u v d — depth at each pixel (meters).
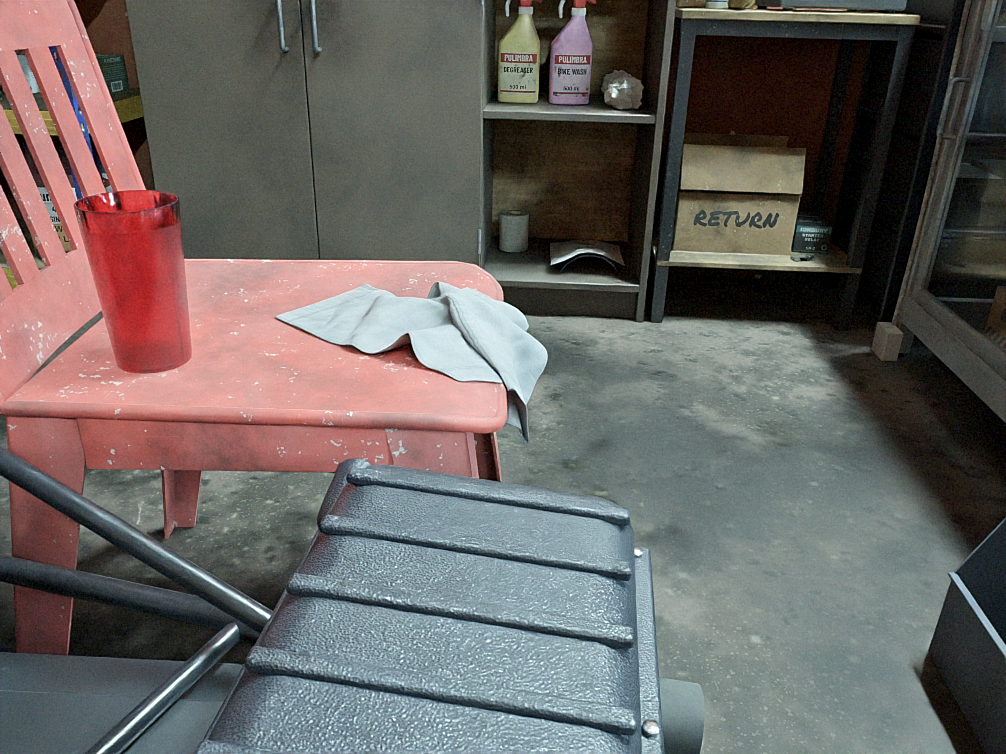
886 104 1.826
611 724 0.374
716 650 1.051
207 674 0.623
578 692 0.392
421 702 0.378
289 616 0.423
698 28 1.784
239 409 0.692
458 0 1.766
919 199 1.819
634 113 1.892
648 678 0.489
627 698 0.401
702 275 2.428
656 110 1.864
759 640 1.069
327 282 1.008
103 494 1.336
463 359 0.802
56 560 0.757
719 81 2.195
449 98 1.854
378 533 0.481
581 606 0.447
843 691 0.994
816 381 1.788
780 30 1.776
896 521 1.318
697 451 1.504
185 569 0.605
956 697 0.985
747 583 1.172
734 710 0.964
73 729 0.565
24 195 0.810
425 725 0.366
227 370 0.777
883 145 1.864
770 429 1.586
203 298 0.947
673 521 1.304
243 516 1.290
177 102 1.893
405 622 0.423
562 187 2.333
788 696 0.985
